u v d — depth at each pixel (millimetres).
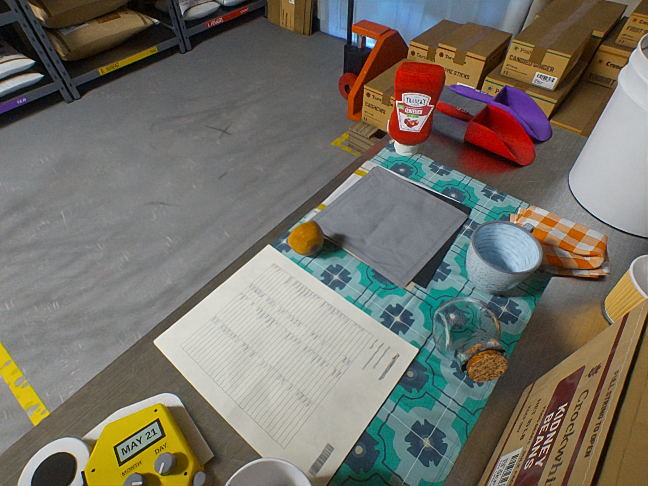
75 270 1625
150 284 1579
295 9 3064
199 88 2592
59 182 1983
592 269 552
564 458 240
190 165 2070
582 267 547
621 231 611
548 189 675
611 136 564
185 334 496
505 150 706
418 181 687
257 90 2574
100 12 2502
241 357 476
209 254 1679
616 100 556
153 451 377
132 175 2018
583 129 1417
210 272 1617
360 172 701
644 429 197
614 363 257
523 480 280
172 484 359
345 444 413
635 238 602
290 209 1856
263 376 460
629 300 468
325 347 484
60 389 1306
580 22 1593
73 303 1522
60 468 370
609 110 572
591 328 503
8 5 2081
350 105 2193
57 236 1746
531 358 477
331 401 442
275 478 374
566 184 683
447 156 734
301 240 539
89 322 1468
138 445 380
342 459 403
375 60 2121
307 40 3073
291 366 469
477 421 430
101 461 372
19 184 1973
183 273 1614
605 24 1579
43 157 2115
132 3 2996
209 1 2941
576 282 549
